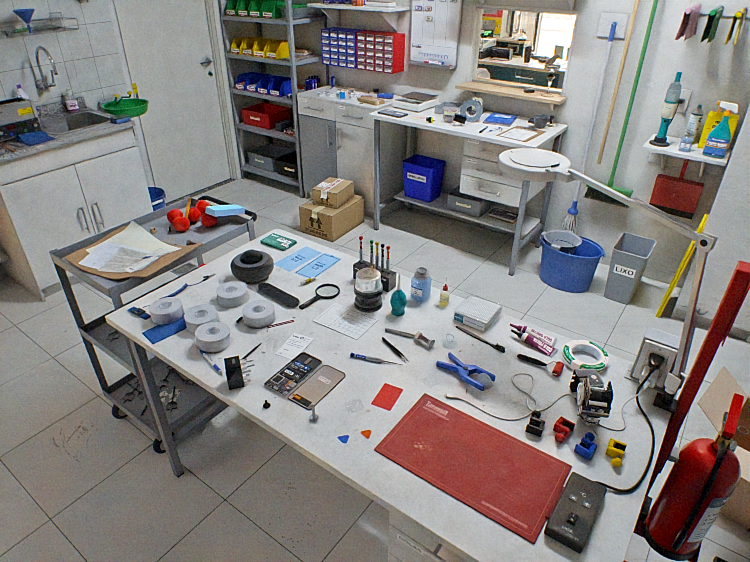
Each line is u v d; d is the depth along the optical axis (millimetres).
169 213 2059
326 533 1820
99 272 1773
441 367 1382
